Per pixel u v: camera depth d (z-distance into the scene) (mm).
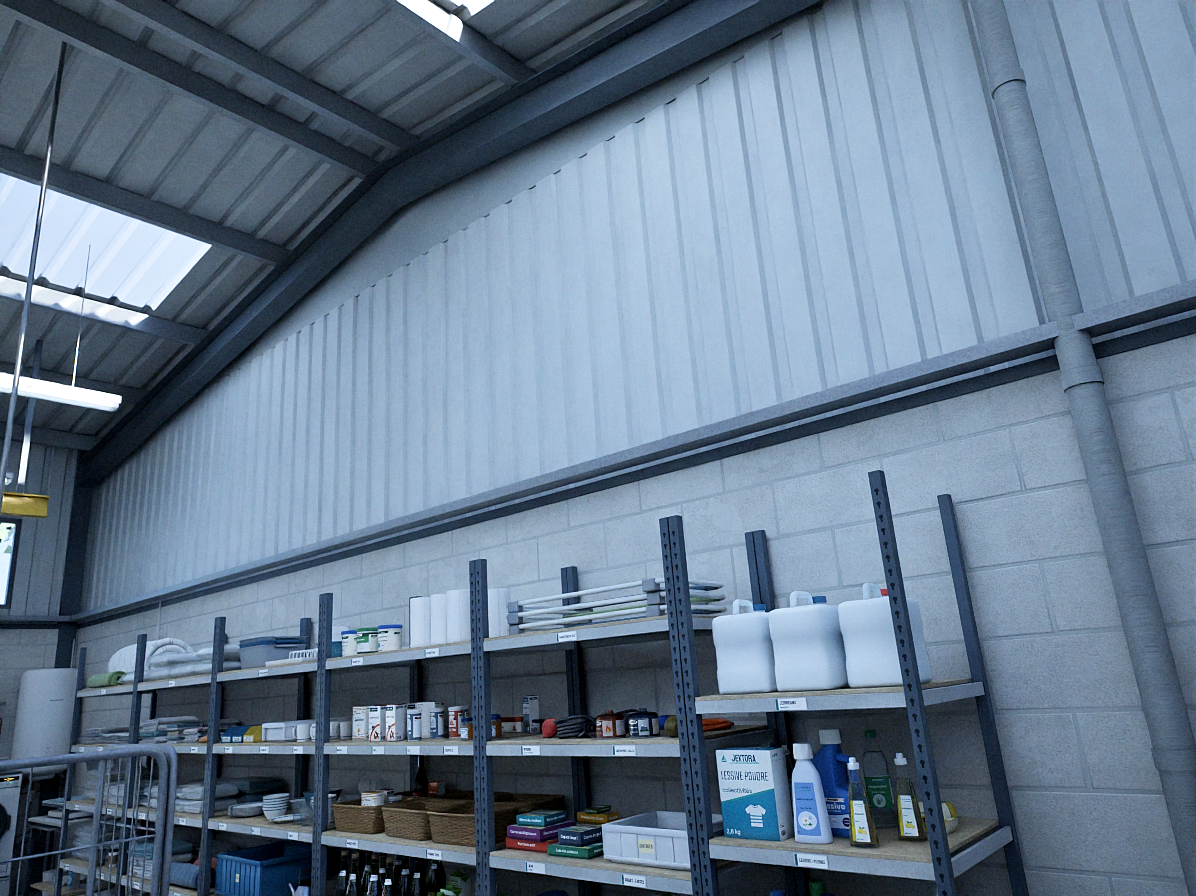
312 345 6177
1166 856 2245
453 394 4854
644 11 4192
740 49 3830
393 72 4765
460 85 4861
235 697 5913
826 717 2954
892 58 3277
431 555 4658
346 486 5478
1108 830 2342
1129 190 2627
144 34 4513
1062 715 2465
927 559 2807
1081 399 2463
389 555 4931
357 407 5596
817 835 2337
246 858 4674
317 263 5885
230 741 4668
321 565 5431
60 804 6418
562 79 4418
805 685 2420
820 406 3071
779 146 3575
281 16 4335
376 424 5360
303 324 6306
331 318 6005
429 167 5165
